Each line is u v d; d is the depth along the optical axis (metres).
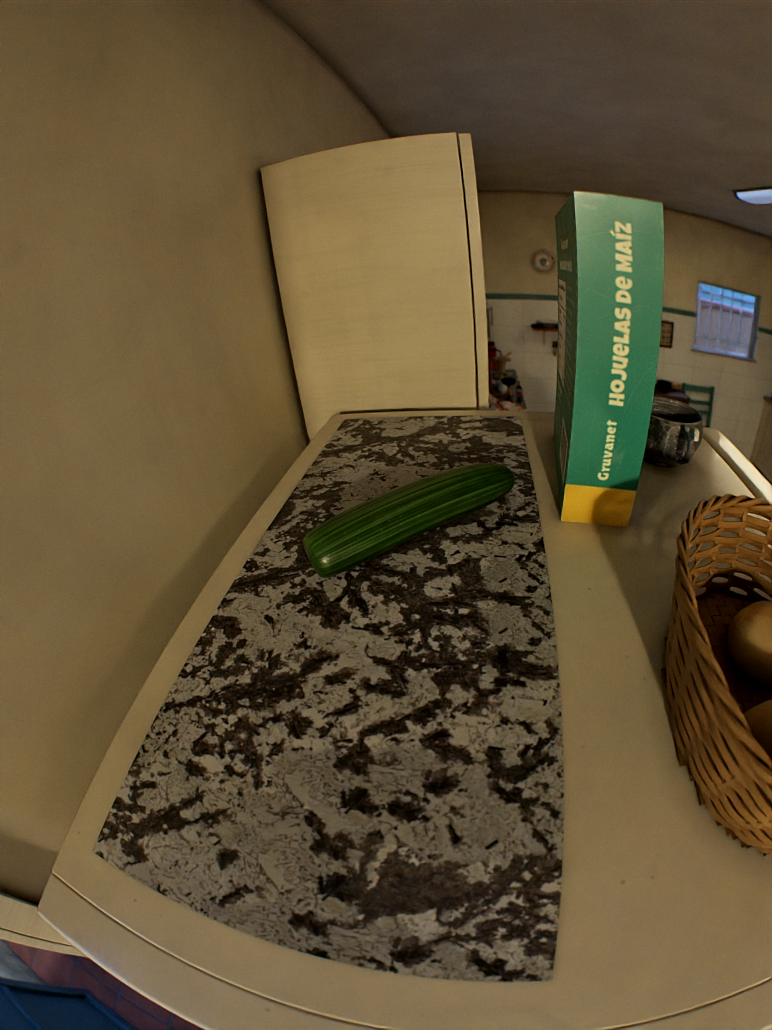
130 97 0.182
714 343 4.162
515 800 0.175
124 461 0.328
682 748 0.171
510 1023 0.077
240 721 0.228
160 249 0.318
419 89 0.769
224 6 0.194
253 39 0.294
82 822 0.159
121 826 0.162
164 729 0.221
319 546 0.310
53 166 0.153
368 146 0.411
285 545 0.370
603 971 0.090
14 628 0.207
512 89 0.737
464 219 0.467
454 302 0.548
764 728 0.130
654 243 0.199
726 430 3.366
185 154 0.298
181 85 0.233
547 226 2.701
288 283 0.563
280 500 0.439
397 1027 0.082
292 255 0.533
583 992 0.083
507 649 0.255
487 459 0.460
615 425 0.292
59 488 0.254
